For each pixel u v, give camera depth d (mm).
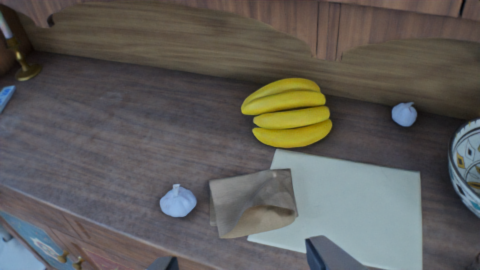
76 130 832
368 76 760
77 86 962
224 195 652
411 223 581
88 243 851
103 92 929
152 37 915
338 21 408
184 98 876
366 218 598
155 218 640
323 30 423
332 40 428
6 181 735
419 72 706
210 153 740
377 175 659
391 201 616
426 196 615
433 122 741
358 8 388
